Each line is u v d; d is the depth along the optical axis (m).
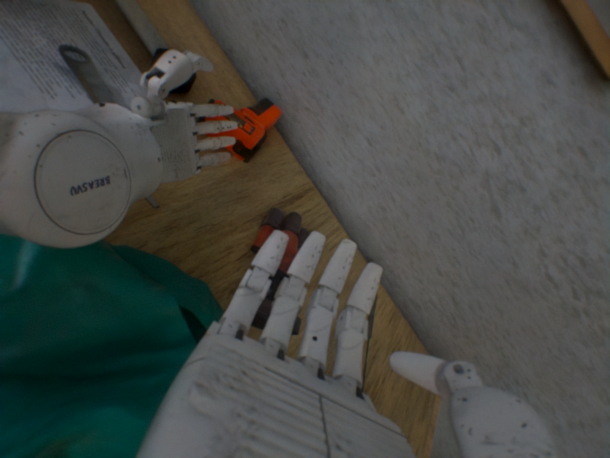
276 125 0.593
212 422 0.063
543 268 0.441
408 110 0.453
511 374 0.537
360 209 0.567
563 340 0.466
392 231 0.550
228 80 0.542
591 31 0.311
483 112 0.404
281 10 0.496
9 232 0.154
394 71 0.442
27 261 0.242
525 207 0.422
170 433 0.061
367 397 0.127
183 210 0.364
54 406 0.183
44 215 0.142
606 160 0.358
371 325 0.502
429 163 0.468
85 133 0.157
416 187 0.494
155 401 0.210
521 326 0.493
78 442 0.175
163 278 0.300
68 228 0.155
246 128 0.449
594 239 0.395
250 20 0.533
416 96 0.440
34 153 0.135
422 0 0.391
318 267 0.484
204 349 0.093
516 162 0.407
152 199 0.337
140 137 0.209
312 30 0.482
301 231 0.464
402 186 0.506
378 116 0.480
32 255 0.244
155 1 0.501
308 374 0.111
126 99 0.379
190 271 0.336
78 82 0.345
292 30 0.499
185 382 0.077
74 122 0.152
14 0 0.336
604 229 0.385
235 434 0.062
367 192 0.545
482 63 0.384
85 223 0.164
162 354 0.266
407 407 0.482
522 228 0.435
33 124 0.137
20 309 0.226
